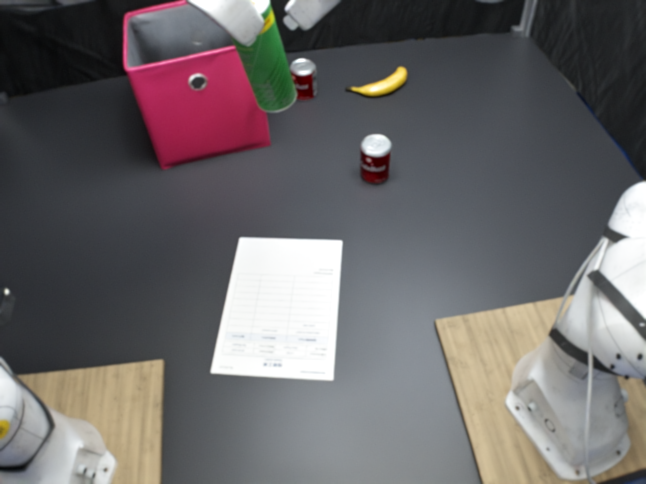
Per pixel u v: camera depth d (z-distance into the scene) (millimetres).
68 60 1360
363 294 918
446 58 1411
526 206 1037
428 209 1043
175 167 1161
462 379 792
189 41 1202
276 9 1354
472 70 1368
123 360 851
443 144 1171
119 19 1294
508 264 945
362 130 1214
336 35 1438
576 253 953
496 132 1193
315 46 1463
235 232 1026
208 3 513
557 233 987
